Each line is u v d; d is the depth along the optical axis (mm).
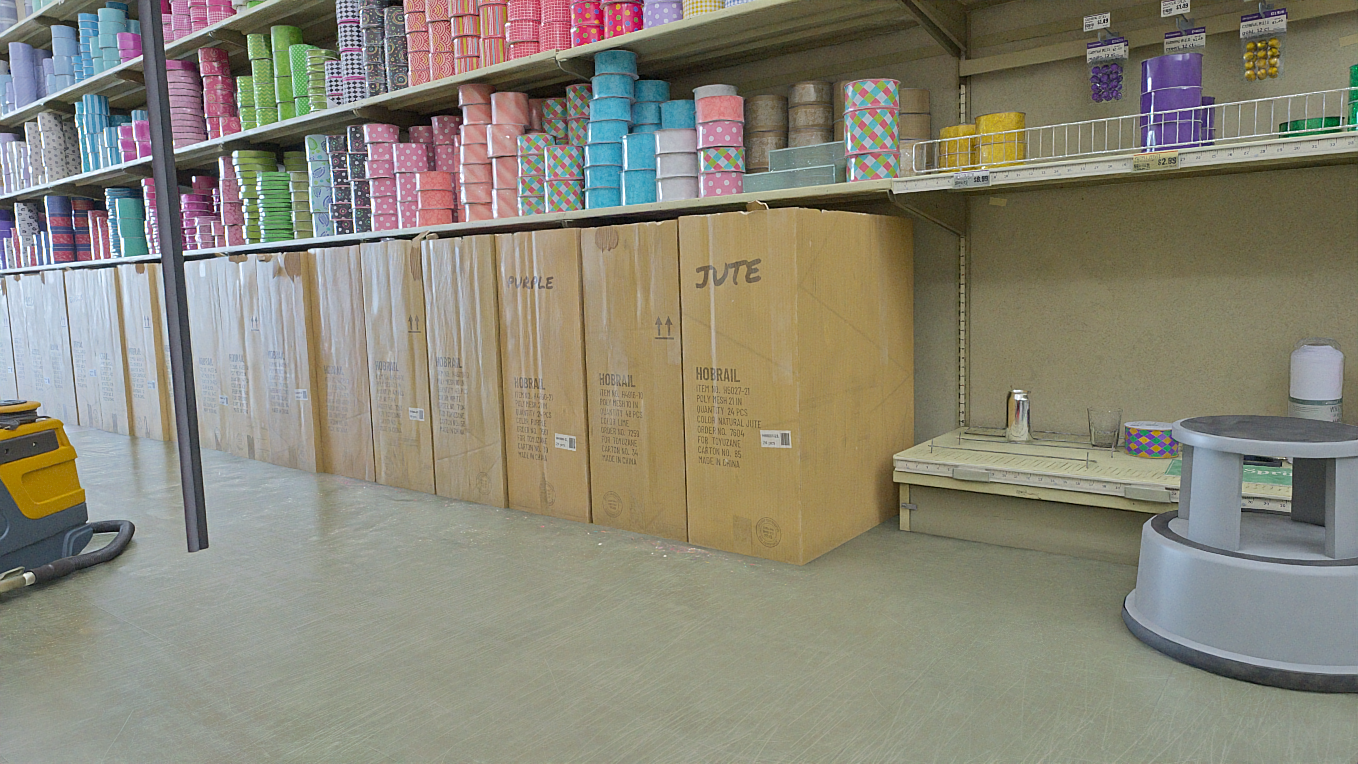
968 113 2369
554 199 2741
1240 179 2014
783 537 1921
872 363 2132
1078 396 2275
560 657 1472
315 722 1276
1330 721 1189
